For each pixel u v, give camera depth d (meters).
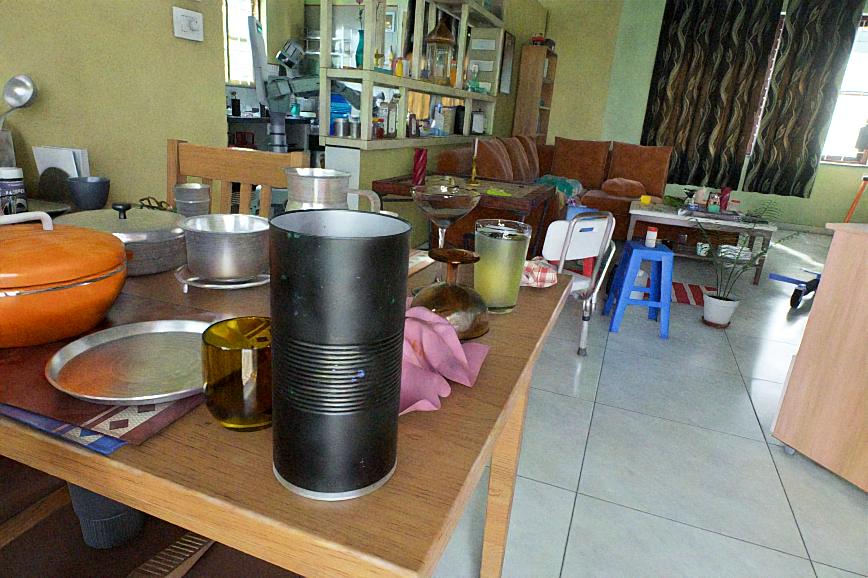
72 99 1.472
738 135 6.481
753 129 6.538
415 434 0.499
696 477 1.744
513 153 4.570
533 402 2.130
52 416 0.476
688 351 2.739
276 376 0.400
